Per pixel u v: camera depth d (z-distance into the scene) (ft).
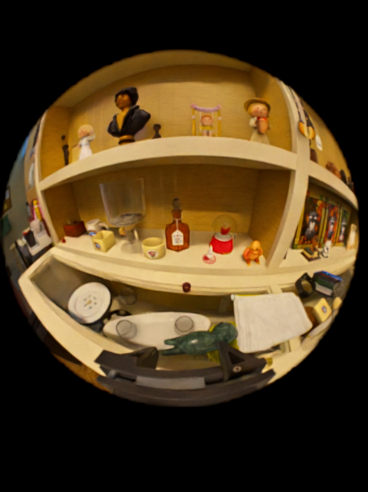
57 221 1.273
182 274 1.013
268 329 0.462
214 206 1.368
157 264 1.007
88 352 0.340
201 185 1.282
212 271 0.958
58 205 1.266
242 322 0.555
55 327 0.376
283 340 0.342
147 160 0.747
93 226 1.232
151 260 1.042
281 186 0.737
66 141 1.087
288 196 0.628
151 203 1.463
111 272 1.006
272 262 0.836
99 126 1.039
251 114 0.557
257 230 1.181
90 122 1.000
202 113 0.911
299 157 0.457
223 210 1.373
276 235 0.783
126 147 0.610
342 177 0.399
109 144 1.161
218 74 0.587
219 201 1.332
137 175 1.320
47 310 0.463
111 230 1.603
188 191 1.333
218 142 0.542
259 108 0.473
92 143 1.157
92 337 0.462
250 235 1.359
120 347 0.487
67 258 1.118
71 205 1.527
